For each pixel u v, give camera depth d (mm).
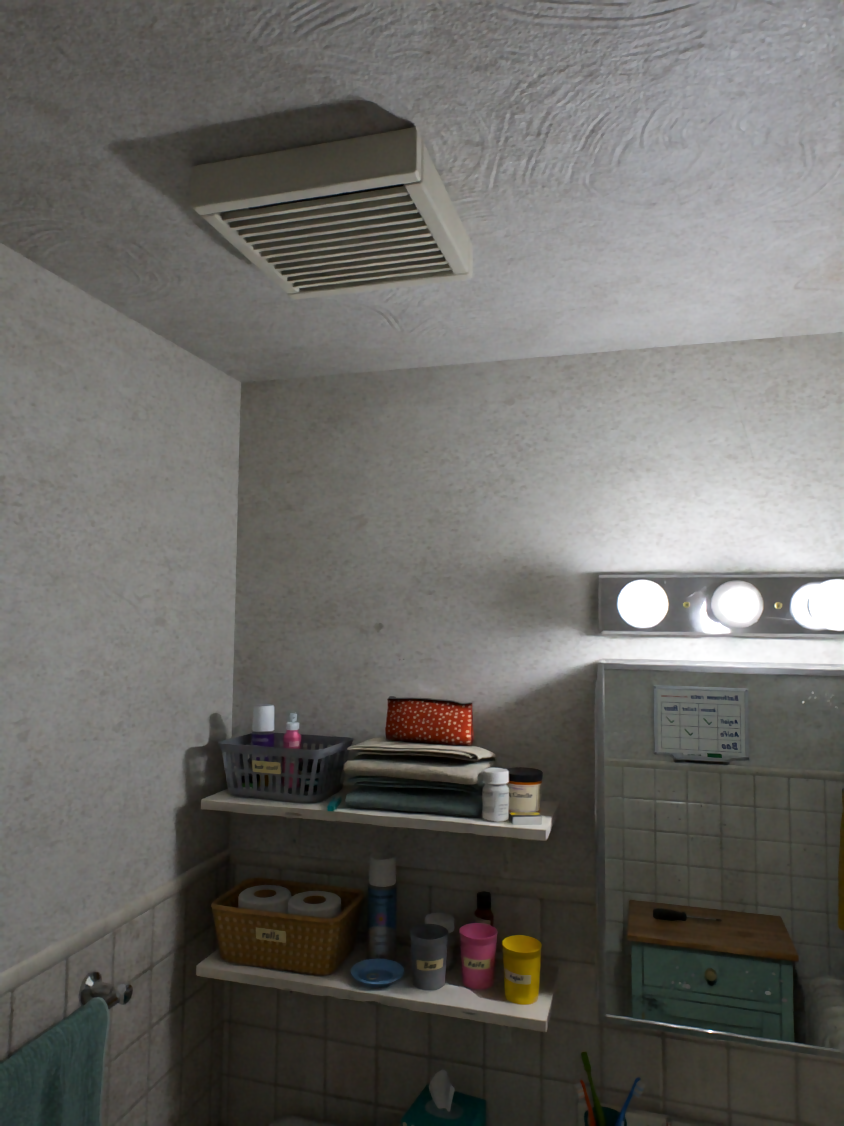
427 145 838
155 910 1392
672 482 1431
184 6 650
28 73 732
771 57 701
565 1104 1409
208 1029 1556
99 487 1259
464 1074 1464
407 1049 1498
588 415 1483
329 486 1626
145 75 733
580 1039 1410
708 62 708
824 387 1368
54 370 1165
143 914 1359
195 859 1516
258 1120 1575
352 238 944
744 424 1402
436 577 1547
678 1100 1357
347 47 694
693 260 1100
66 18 664
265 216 894
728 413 1411
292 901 1450
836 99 757
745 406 1404
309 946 1379
